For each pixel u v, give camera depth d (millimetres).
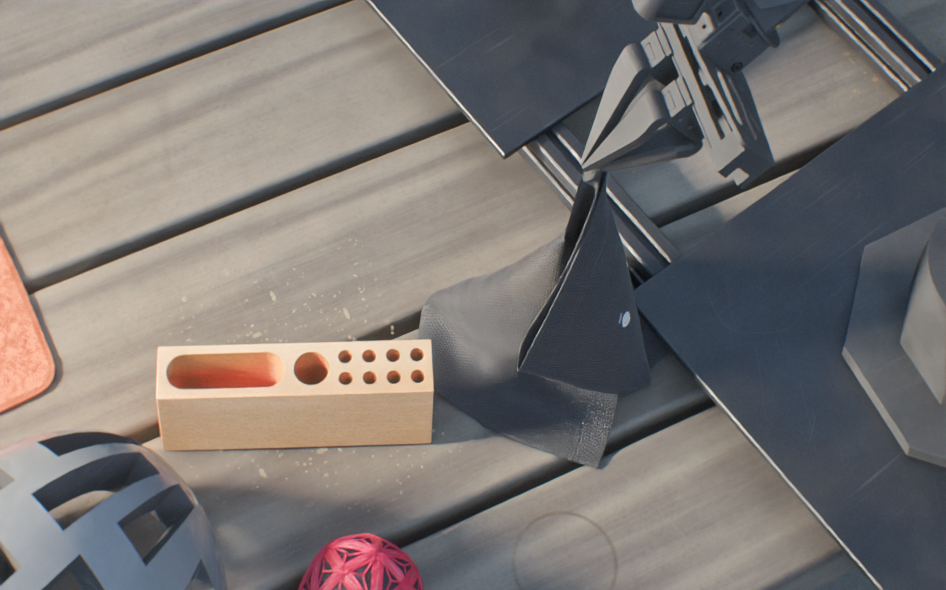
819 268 1493
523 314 1406
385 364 1402
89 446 1310
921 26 1681
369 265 1523
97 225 1532
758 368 1443
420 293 1511
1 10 1646
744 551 1404
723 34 1233
